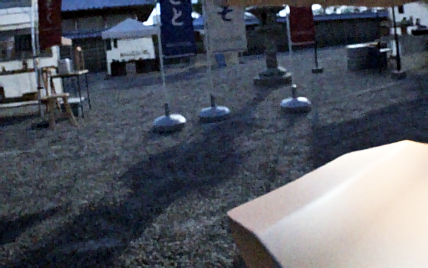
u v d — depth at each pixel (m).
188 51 3.355
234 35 3.399
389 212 0.056
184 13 3.340
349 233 0.052
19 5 3.438
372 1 0.076
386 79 4.659
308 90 4.622
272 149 2.189
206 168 1.952
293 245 0.051
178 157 2.191
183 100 4.893
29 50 4.724
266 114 3.333
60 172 1.962
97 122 3.666
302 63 10.106
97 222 1.306
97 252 1.046
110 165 2.094
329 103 3.480
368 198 0.063
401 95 3.331
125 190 1.658
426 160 0.076
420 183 0.065
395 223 0.051
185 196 1.546
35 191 1.630
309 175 0.096
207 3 3.360
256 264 0.058
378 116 2.653
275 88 5.228
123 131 3.125
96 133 3.083
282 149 2.143
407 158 0.080
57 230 1.215
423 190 0.061
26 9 4.653
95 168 2.031
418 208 0.054
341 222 0.056
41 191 1.629
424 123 2.177
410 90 3.519
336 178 0.080
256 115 3.349
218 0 0.058
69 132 3.173
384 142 1.955
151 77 10.516
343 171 0.085
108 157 2.281
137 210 1.405
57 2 3.665
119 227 1.245
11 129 3.423
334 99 3.682
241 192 1.542
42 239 1.112
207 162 2.049
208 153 2.238
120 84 8.770
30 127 3.500
